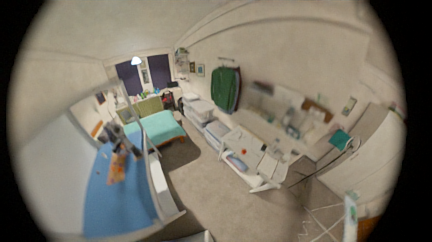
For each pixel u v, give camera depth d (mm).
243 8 400
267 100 817
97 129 875
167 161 1489
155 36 1210
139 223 193
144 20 552
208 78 1596
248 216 634
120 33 561
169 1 351
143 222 210
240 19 520
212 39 1043
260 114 863
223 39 897
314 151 1008
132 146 593
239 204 821
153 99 2668
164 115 1947
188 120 2717
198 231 511
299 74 414
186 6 497
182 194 983
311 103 324
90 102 782
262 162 757
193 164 1478
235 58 926
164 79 3070
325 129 305
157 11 467
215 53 1155
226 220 638
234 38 767
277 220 437
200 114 1752
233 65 1008
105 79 1379
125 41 881
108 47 713
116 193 301
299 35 237
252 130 1164
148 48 1854
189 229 527
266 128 943
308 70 328
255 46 634
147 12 417
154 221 230
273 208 622
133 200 317
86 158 327
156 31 1005
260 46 592
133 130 1431
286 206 559
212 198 946
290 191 737
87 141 422
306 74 358
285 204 594
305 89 415
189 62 1959
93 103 879
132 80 2236
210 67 1410
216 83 1132
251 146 972
